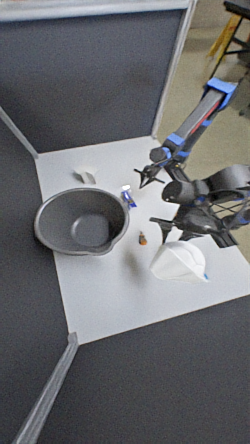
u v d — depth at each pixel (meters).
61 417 0.280
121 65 0.587
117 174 0.852
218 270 0.626
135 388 0.302
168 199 0.280
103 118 0.790
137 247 0.668
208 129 2.130
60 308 0.537
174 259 0.320
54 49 0.502
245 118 2.244
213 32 3.812
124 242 0.678
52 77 0.573
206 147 1.969
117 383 0.324
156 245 0.672
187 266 0.293
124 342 0.468
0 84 0.557
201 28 3.938
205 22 3.890
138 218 0.731
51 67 0.544
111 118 0.802
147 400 0.273
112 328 0.539
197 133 0.582
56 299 0.534
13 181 0.552
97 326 0.541
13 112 0.660
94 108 0.727
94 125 0.819
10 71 0.529
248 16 1.718
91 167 0.736
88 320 0.549
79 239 0.678
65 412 0.288
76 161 0.895
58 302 0.540
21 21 0.431
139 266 0.632
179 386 0.284
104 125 0.833
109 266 0.632
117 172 0.858
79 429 0.252
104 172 0.858
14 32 0.448
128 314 0.557
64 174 0.851
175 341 0.415
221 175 0.242
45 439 0.249
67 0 0.403
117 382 0.327
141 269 0.627
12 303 0.340
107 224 0.711
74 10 0.422
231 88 0.405
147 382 0.309
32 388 0.308
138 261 0.641
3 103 0.618
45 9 0.412
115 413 0.264
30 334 0.357
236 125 2.171
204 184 0.270
